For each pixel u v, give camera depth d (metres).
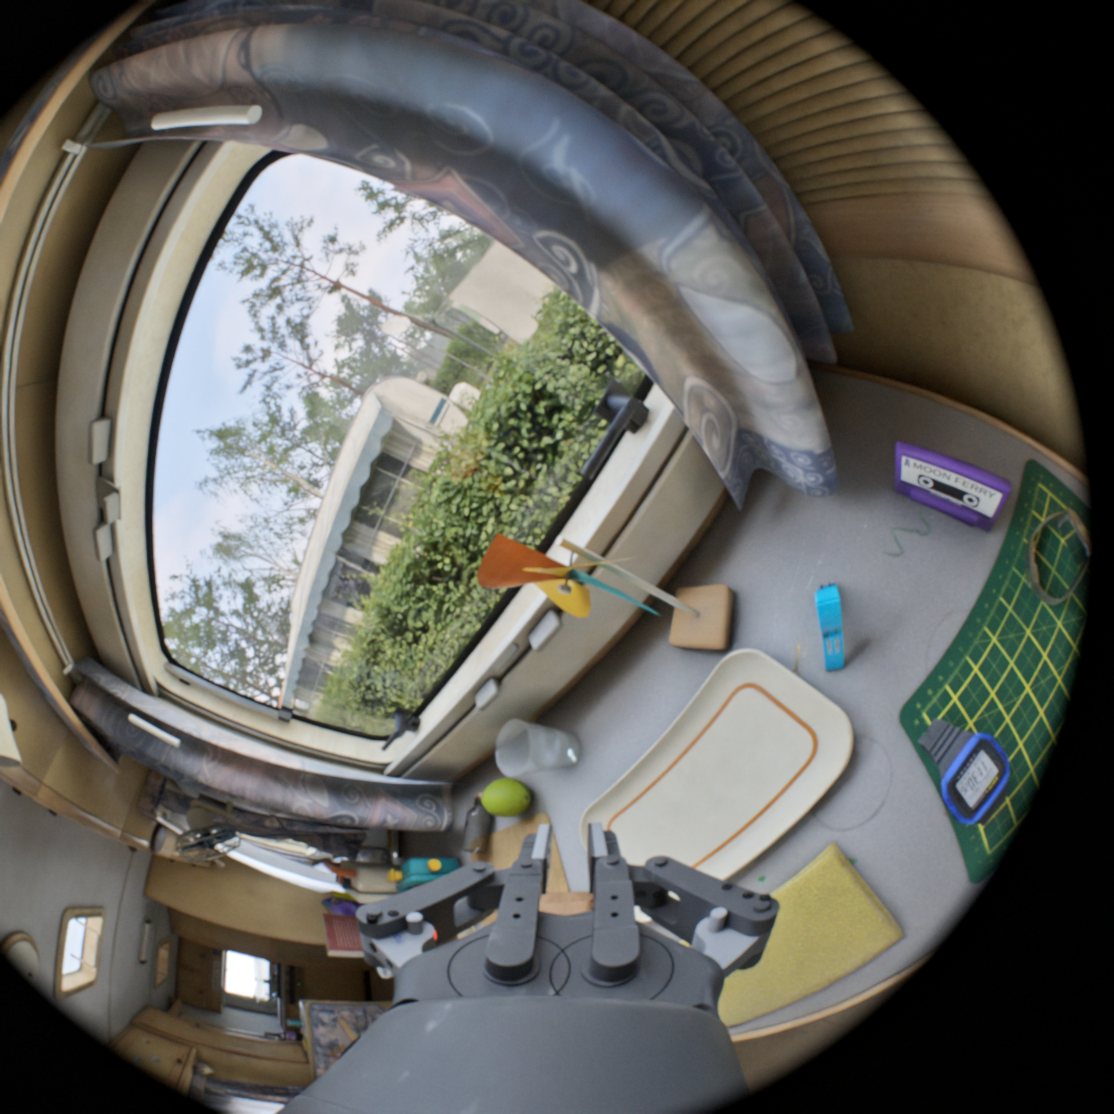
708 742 0.187
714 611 0.223
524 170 0.083
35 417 0.095
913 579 0.069
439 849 0.418
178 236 0.100
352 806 0.334
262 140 0.058
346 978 0.815
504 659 0.312
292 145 0.066
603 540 0.262
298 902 0.972
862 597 0.111
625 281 0.133
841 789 0.064
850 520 0.133
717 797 0.150
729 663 0.199
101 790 0.199
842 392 0.143
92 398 0.123
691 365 0.165
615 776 0.253
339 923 0.290
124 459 0.183
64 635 0.186
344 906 0.946
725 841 0.117
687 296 0.107
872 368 0.115
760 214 0.075
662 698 0.255
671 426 0.219
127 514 0.211
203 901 0.596
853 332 0.110
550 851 0.099
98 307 0.090
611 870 0.065
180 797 0.444
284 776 0.327
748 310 0.084
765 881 0.066
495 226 0.111
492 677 0.327
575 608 0.207
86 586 0.195
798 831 0.074
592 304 0.132
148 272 0.101
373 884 0.332
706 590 0.238
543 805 0.308
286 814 0.374
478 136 0.067
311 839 0.598
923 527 0.064
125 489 0.198
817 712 0.112
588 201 0.085
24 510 0.106
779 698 0.148
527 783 0.352
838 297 0.090
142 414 0.186
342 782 0.364
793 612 0.168
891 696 0.061
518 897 0.056
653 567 0.275
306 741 0.417
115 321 0.105
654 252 0.093
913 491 0.071
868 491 0.118
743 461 0.205
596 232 0.107
